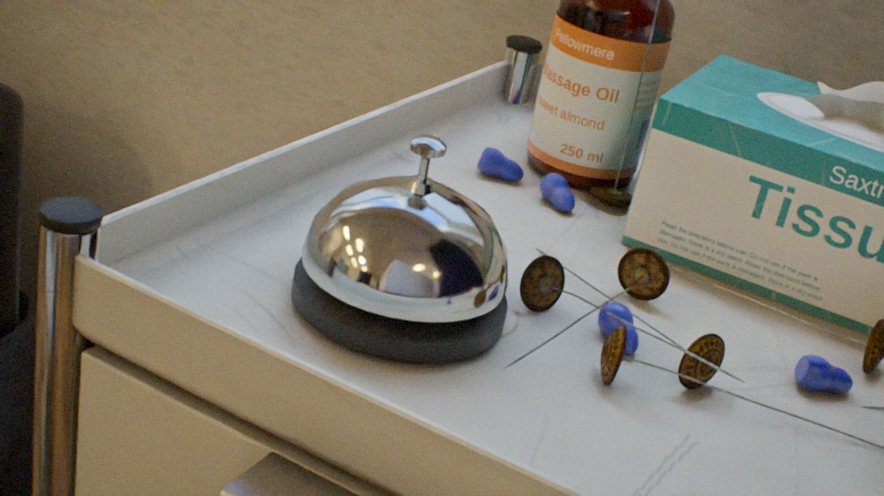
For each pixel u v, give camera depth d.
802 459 0.431
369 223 0.434
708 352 0.453
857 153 0.524
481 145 0.661
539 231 0.571
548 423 0.422
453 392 0.428
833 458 0.436
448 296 0.432
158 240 0.474
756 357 0.496
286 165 0.541
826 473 0.426
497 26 0.803
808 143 0.523
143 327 0.407
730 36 0.731
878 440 0.454
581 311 0.504
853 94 0.562
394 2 0.834
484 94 0.713
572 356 0.468
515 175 0.615
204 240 0.496
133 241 0.460
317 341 0.442
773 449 0.434
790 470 0.423
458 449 0.359
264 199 0.534
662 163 0.552
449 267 0.432
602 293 0.509
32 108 1.036
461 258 0.435
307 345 0.438
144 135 0.983
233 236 0.505
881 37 0.689
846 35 0.698
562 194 0.592
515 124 0.703
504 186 0.613
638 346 0.475
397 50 0.845
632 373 0.465
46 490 0.456
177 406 0.412
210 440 0.410
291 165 0.545
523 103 0.739
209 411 0.410
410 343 0.433
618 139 0.614
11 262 0.954
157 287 0.455
